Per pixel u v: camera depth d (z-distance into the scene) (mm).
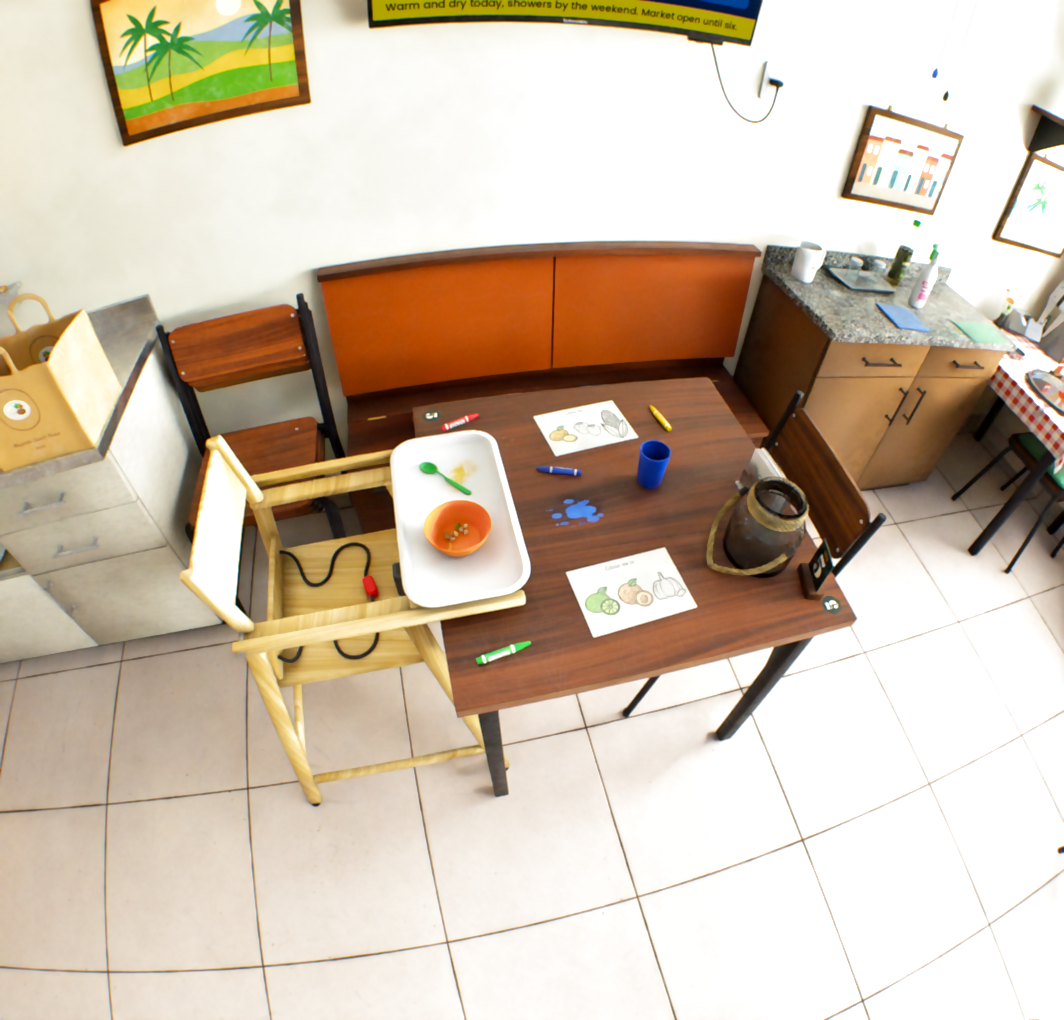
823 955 1342
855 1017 1231
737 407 1970
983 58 1217
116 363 1222
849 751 1720
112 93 831
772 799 1617
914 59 1231
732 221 1655
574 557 1143
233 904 1288
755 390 2071
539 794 1585
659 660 1024
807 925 1394
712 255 1705
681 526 1214
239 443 1562
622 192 1504
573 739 1692
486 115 1229
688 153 1437
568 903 1410
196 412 1526
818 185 1589
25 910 1118
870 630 2004
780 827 1567
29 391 871
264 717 1626
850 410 1872
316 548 1324
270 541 1281
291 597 1239
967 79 1285
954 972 1291
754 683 1447
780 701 1813
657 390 1490
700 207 1594
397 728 1660
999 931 1357
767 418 2033
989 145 1501
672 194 1540
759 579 1149
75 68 747
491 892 1410
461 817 1525
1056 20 1066
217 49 864
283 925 1280
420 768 1596
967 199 1692
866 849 1529
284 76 979
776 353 1885
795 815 1590
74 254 1105
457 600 995
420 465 1192
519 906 1394
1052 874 1458
